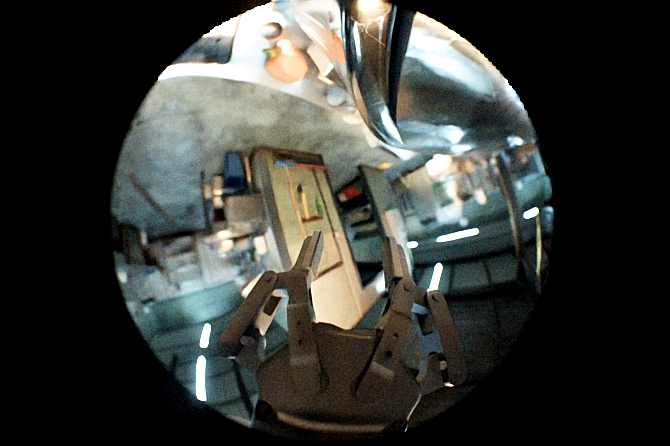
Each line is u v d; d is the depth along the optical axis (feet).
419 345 5.626
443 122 0.272
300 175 5.619
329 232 5.771
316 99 1.169
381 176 11.167
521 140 0.196
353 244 15.133
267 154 4.852
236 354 0.166
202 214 8.206
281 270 4.278
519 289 3.904
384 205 9.903
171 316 6.741
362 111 0.369
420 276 13.148
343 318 4.956
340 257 5.474
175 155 3.056
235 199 3.883
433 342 0.178
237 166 4.378
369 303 6.111
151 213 4.746
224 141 3.751
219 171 5.054
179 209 6.129
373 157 8.831
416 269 15.345
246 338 0.181
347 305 5.270
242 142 4.169
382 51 0.174
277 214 4.490
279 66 0.604
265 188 4.448
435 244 15.351
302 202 4.959
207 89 1.926
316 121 4.476
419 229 16.534
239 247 5.012
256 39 0.451
